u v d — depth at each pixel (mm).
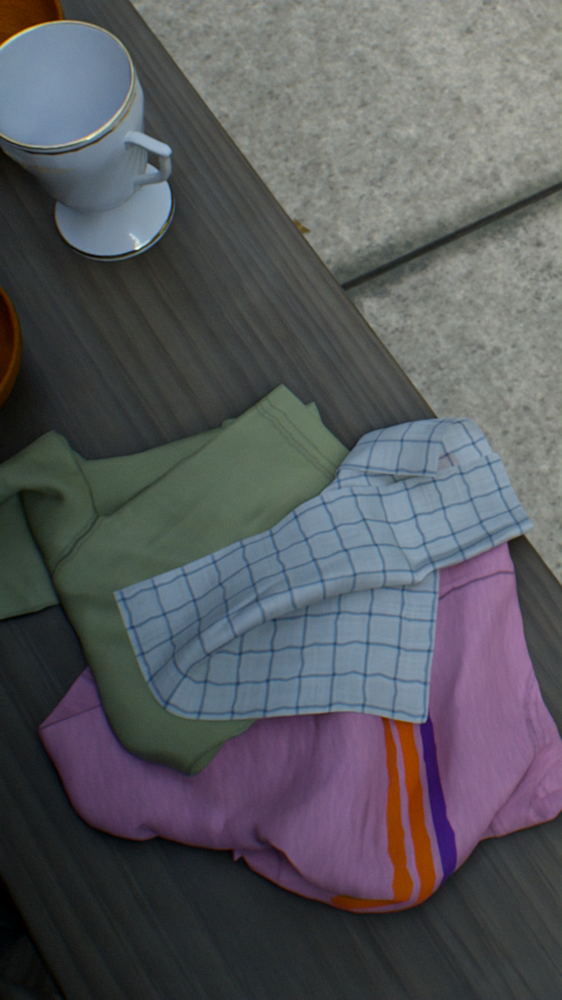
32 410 915
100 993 773
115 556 855
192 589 848
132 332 938
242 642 833
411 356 1988
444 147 2131
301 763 805
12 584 862
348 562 834
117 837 806
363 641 829
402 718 817
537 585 868
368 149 2129
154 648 825
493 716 817
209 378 924
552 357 1988
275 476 881
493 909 791
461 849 784
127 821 792
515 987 775
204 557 858
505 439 1937
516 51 2204
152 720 800
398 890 770
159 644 827
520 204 2096
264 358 930
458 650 827
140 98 877
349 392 920
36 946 783
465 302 2024
